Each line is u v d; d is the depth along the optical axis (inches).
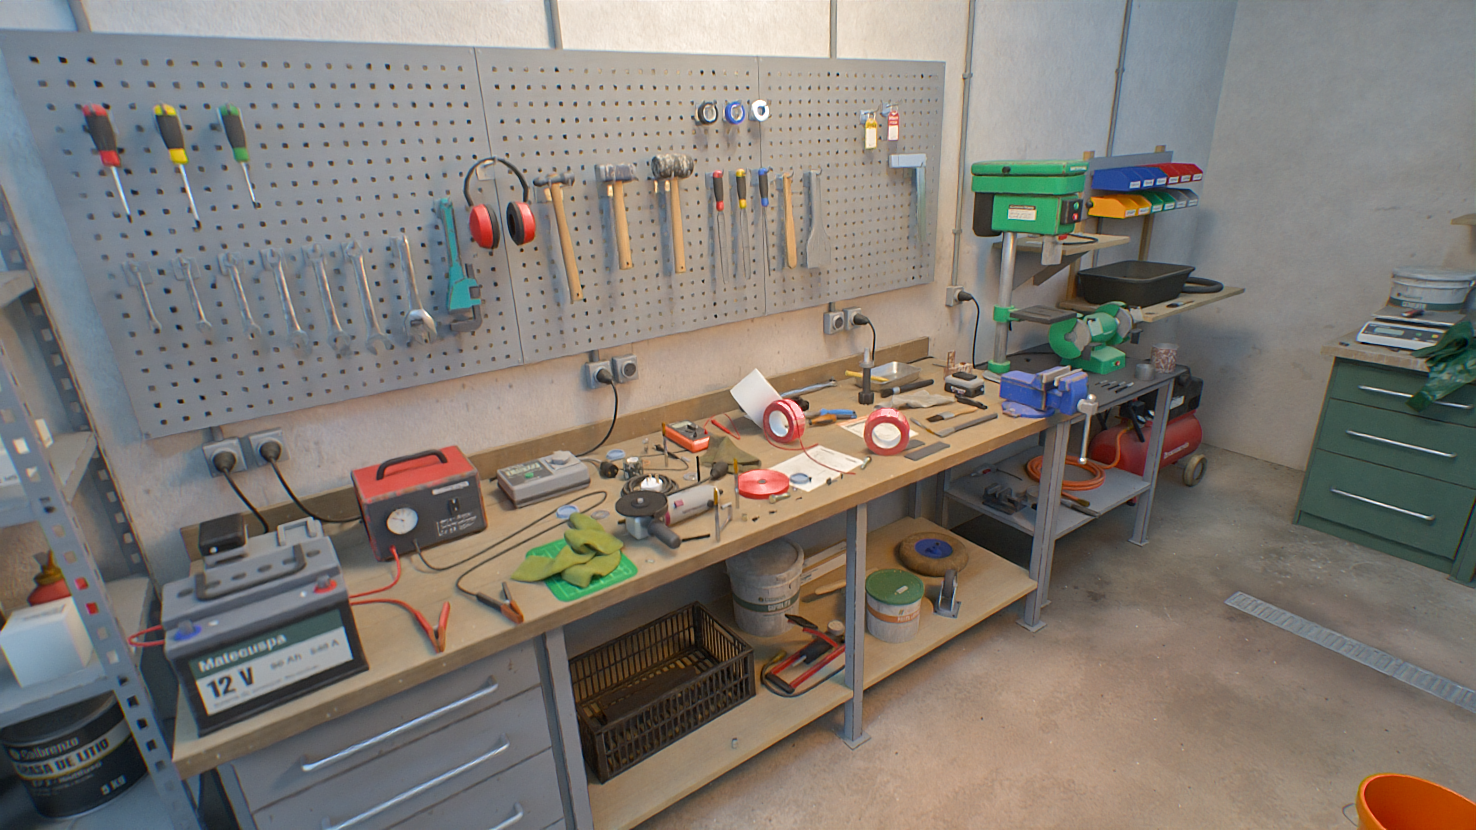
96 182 52.61
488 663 54.52
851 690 82.64
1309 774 78.81
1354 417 115.84
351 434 68.70
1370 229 128.77
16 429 43.02
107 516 59.77
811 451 79.32
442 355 69.72
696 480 73.70
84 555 46.50
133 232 54.50
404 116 62.50
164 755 52.31
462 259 68.38
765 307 90.59
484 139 66.64
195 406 59.61
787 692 82.36
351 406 68.03
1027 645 100.21
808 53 86.20
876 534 114.79
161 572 62.99
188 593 44.74
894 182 97.27
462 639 51.12
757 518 65.46
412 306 65.48
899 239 103.30
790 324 96.00
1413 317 111.93
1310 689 90.45
